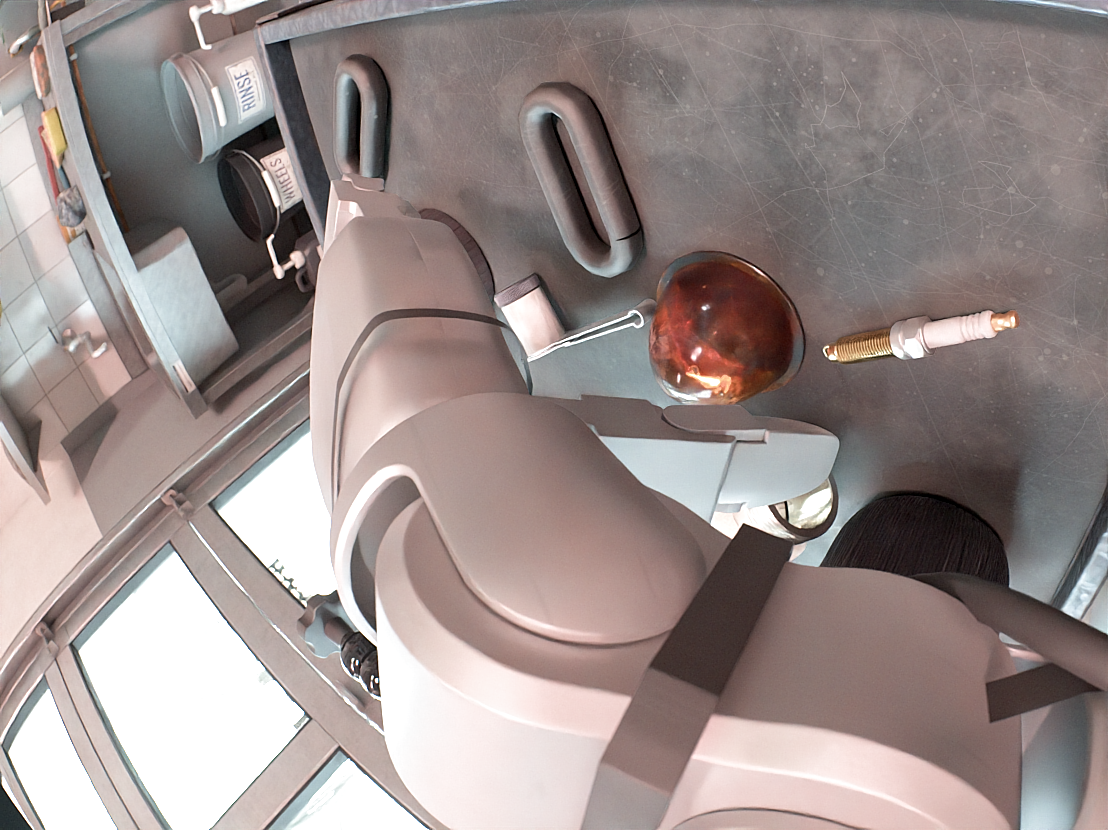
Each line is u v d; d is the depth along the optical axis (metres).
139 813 0.536
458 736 0.067
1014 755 0.069
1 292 1.072
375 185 0.208
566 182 0.272
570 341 0.314
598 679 0.069
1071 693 0.068
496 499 0.087
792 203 0.234
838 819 0.059
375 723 0.780
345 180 0.213
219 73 1.318
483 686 0.065
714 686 0.066
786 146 0.223
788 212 0.237
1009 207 0.194
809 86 0.206
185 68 1.249
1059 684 0.070
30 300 1.178
